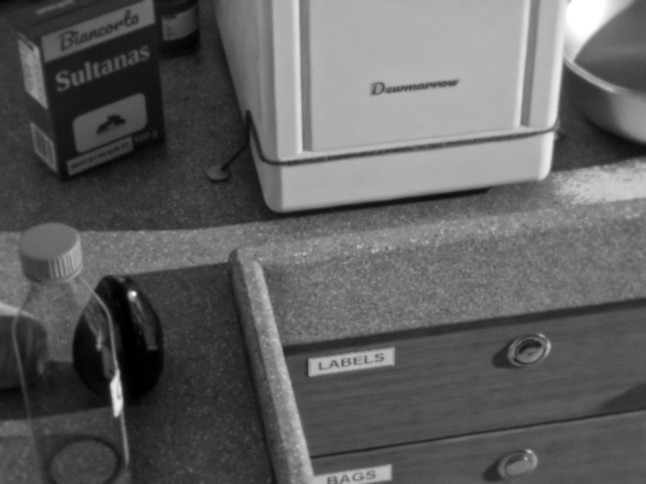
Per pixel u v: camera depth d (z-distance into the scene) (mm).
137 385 1077
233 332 1163
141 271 1223
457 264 1226
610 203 1239
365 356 1290
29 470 1051
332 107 1199
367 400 1324
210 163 1343
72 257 924
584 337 1326
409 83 1199
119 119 1323
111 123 1320
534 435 1393
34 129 1322
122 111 1321
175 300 1194
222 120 1398
